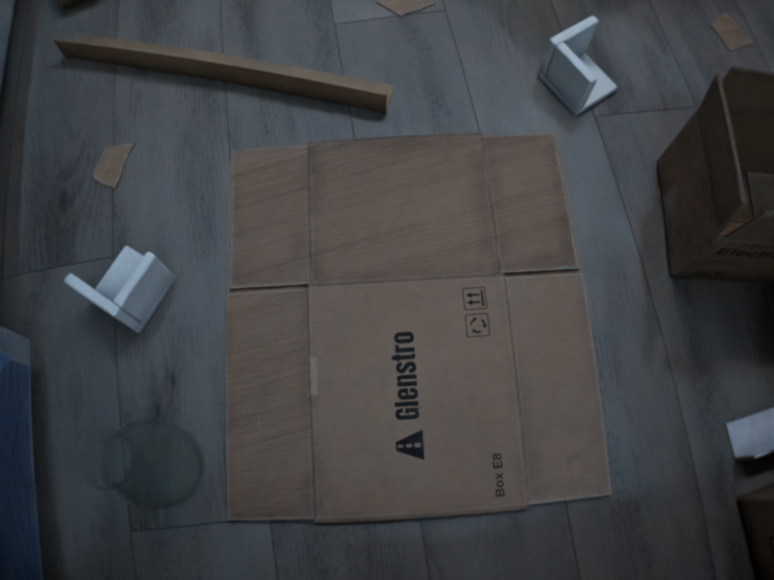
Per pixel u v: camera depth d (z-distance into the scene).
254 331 0.791
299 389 0.767
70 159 0.887
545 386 0.760
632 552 0.703
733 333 0.781
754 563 0.678
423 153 0.862
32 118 0.914
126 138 0.894
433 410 0.756
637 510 0.718
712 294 0.798
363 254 0.818
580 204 0.843
